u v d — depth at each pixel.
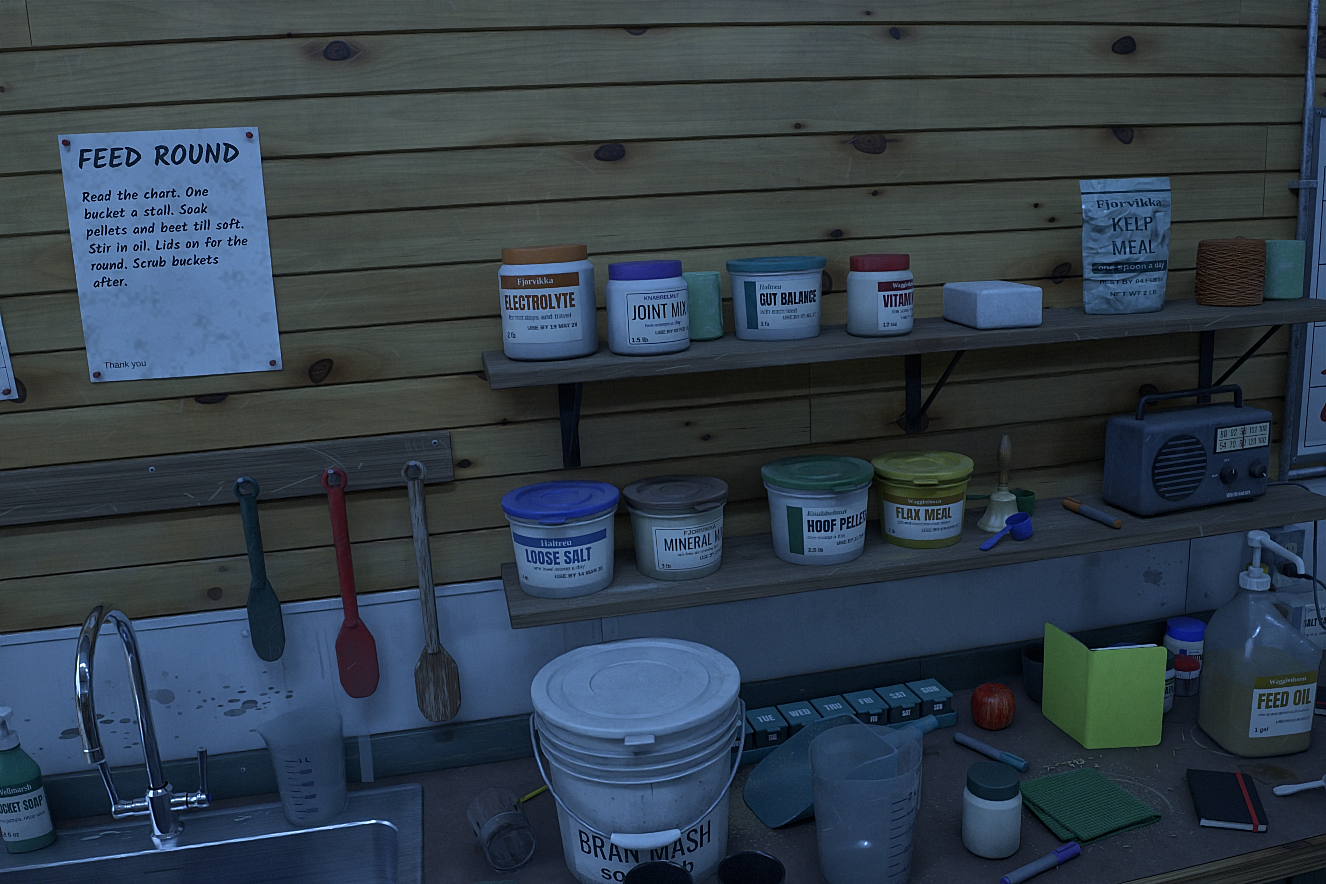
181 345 1.542
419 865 1.485
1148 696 1.675
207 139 1.492
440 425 1.651
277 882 1.589
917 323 1.708
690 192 1.659
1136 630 1.993
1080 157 1.785
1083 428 1.896
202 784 1.581
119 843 1.563
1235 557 2.027
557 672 1.495
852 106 1.683
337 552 1.593
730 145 1.655
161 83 1.465
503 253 1.498
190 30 1.459
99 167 1.468
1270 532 1.994
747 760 1.718
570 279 1.472
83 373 1.523
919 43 1.685
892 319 1.548
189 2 1.451
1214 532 1.722
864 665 1.894
